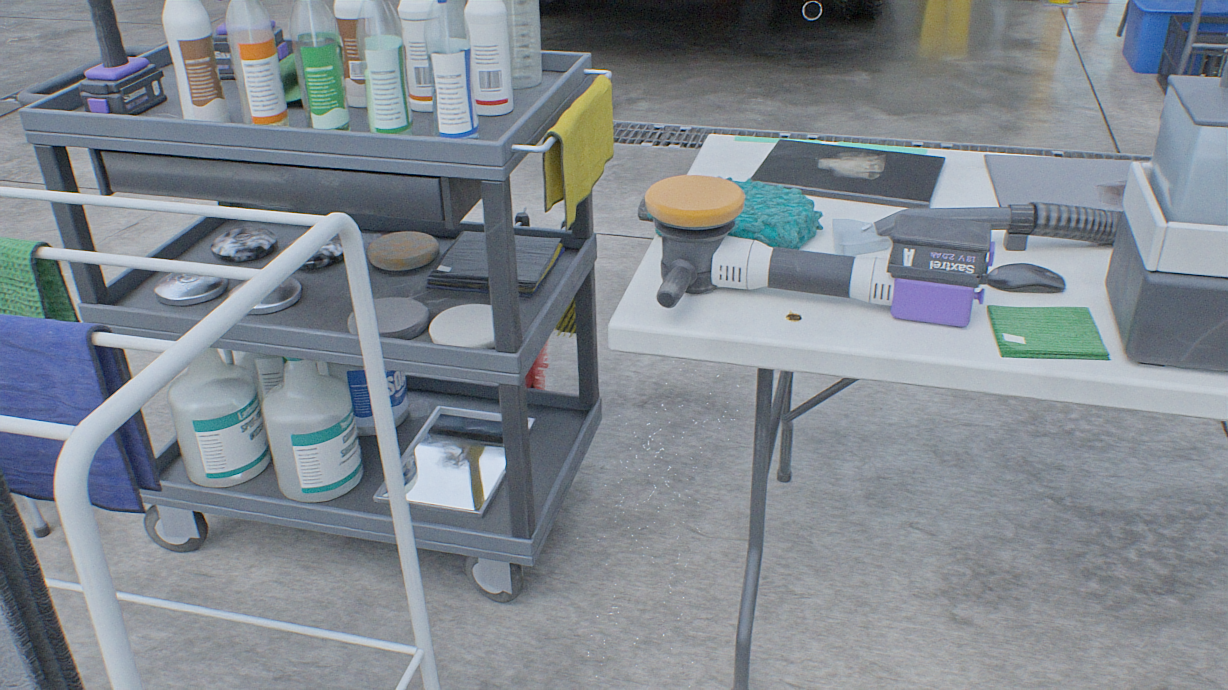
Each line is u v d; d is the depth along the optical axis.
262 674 1.894
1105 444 2.425
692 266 1.453
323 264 2.041
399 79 1.571
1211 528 2.173
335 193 1.650
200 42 1.615
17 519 0.913
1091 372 1.311
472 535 1.898
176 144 1.650
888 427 2.499
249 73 1.603
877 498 2.277
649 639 1.946
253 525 2.243
